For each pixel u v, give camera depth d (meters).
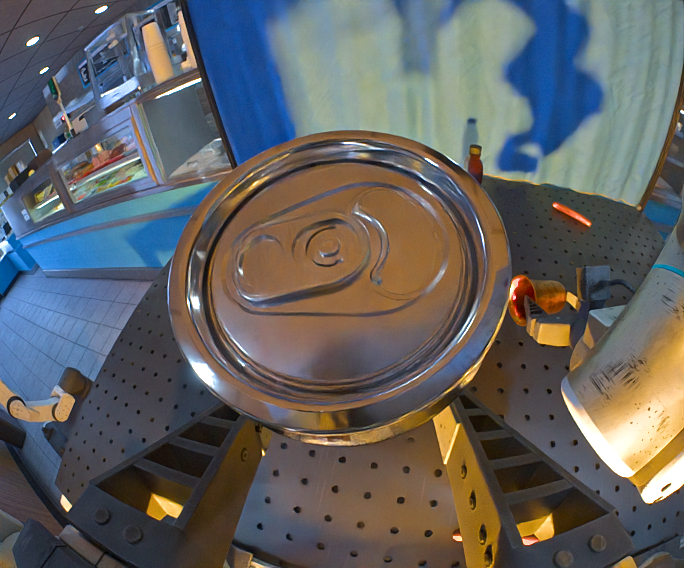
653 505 0.186
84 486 0.336
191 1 0.520
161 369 0.537
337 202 0.053
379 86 0.748
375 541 0.300
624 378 0.104
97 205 1.539
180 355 0.558
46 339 1.888
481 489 0.050
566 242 0.638
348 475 0.376
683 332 0.077
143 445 0.418
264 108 0.866
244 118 0.917
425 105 0.765
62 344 1.811
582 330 0.260
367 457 0.392
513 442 0.062
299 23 0.609
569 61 0.483
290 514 0.339
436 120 0.789
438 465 0.367
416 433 0.407
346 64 0.698
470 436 0.065
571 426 0.352
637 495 0.218
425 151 0.050
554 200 0.773
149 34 0.785
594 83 0.495
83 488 0.332
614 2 0.241
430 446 0.389
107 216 1.656
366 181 0.054
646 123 0.489
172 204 1.512
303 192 0.055
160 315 0.652
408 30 0.583
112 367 0.550
